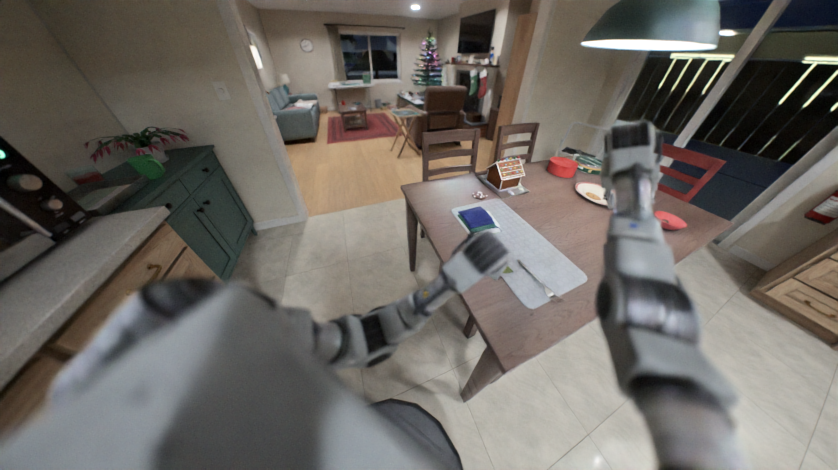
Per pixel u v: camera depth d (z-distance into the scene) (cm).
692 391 15.6
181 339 10.9
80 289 42.5
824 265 101.8
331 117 528.4
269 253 161.6
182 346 10.6
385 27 533.1
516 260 72.4
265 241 172.1
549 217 93.1
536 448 78.5
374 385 96.0
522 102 217.6
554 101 227.7
